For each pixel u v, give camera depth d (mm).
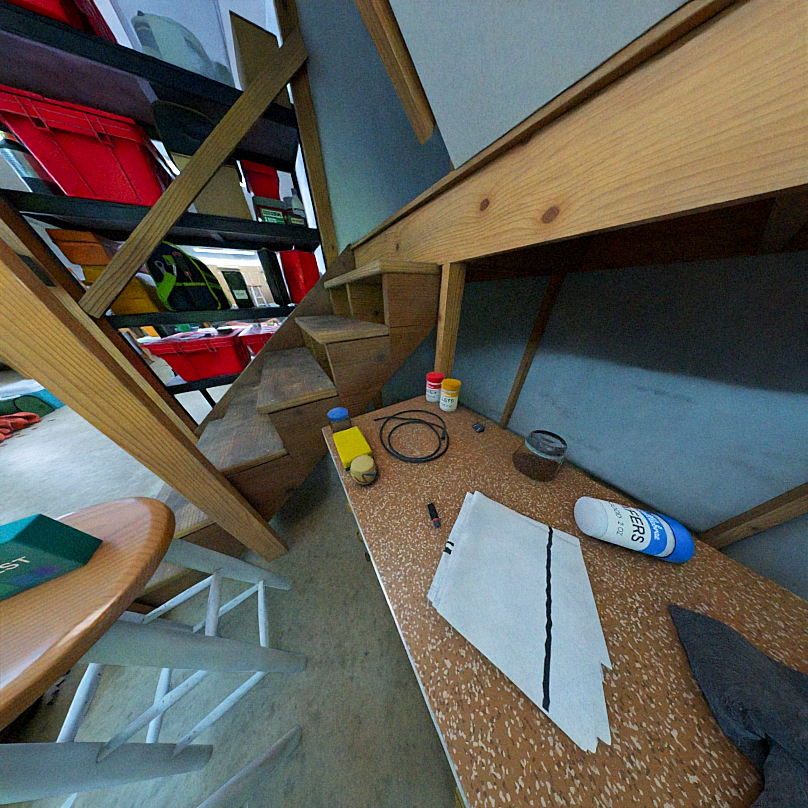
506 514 285
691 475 864
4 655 193
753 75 202
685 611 200
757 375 666
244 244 1287
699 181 244
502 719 156
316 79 848
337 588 770
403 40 351
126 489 1218
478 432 487
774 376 642
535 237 408
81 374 339
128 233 1042
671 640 188
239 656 403
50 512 1092
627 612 206
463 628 195
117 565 258
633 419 971
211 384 1226
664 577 230
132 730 323
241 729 516
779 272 586
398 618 208
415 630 200
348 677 585
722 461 782
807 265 552
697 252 668
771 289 604
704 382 762
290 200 1203
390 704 543
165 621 490
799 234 532
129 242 777
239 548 788
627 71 262
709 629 184
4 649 197
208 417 1202
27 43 622
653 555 245
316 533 956
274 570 827
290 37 748
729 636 178
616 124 282
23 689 178
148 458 447
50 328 302
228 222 954
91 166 712
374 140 1039
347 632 666
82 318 800
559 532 266
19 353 298
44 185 746
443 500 329
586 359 1058
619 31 239
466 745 147
